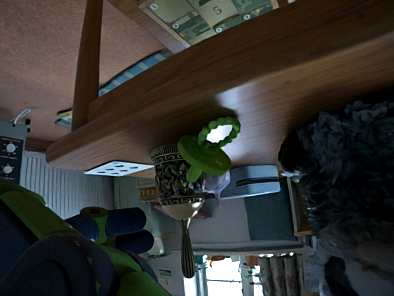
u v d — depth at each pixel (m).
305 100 0.142
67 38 0.646
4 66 0.715
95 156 0.231
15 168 0.963
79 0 0.520
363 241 0.125
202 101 0.133
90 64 0.283
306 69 0.104
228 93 0.126
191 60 0.183
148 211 1.721
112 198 2.061
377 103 0.135
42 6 0.518
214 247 1.700
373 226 0.132
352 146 0.158
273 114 0.164
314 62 0.098
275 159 0.361
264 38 0.149
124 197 1.905
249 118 0.168
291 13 0.140
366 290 0.102
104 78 0.915
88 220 0.089
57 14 0.549
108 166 0.275
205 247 1.741
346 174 0.160
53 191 1.464
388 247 0.105
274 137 0.227
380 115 0.133
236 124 0.161
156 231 1.711
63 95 0.988
